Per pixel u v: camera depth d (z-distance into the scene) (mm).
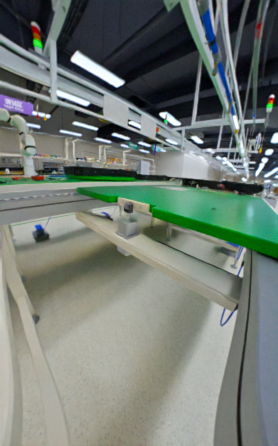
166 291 1048
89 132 8548
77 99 3679
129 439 365
